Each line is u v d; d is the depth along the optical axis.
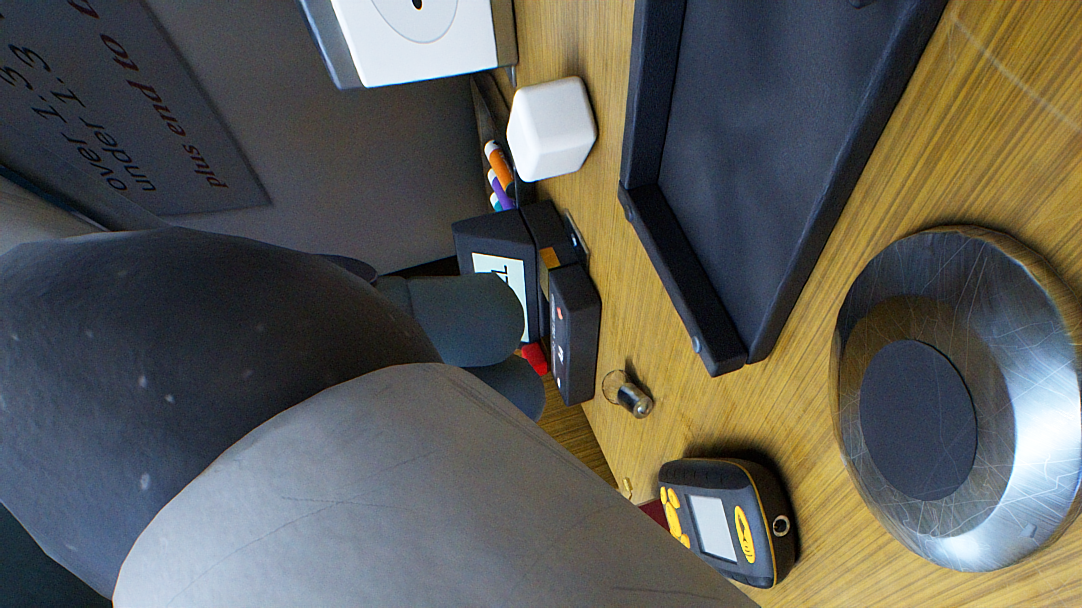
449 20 0.366
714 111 0.216
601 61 0.304
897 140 0.168
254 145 0.465
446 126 0.500
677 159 0.250
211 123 0.447
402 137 0.494
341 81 0.378
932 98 0.156
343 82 0.379
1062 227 0.139
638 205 0.267
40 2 0.406
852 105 0.162
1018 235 0.147
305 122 0.463
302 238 0.536
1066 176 0.135
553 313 0.459
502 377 0.108
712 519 0.324
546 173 0.358
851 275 0.203
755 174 0.209
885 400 0.193
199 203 0.483
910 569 0.233
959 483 0.178
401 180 0.525
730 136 0.213
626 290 0.385
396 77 0.377
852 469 0.224
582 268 0.435
